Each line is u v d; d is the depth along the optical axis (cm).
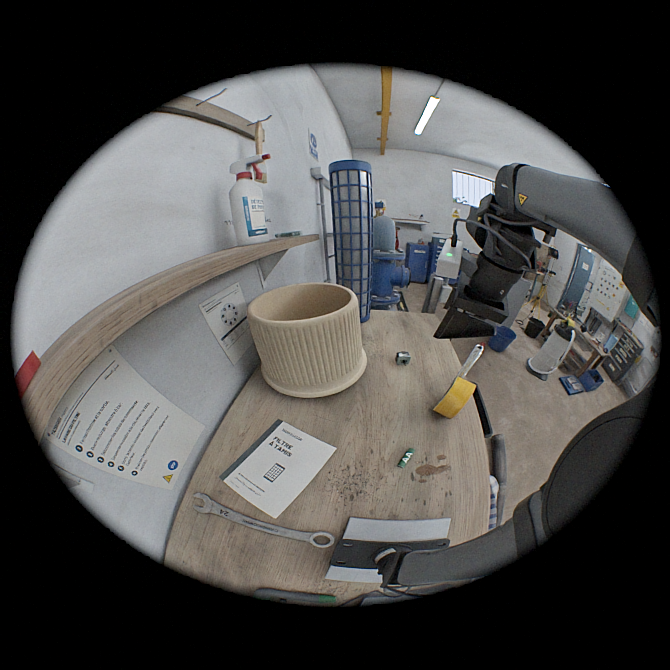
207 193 23.2
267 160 34.6
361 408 39.2
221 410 38.3
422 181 220.5
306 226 80.8
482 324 20.1
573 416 64.0
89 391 9.1
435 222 276.7
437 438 30.4
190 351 30.1
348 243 49.9
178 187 16.1
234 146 20.0
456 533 10.0
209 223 27.8
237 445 30.6
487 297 18.0
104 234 8.4
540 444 61.8
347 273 57.1
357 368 42.4
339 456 29.4
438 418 34.6
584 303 213.8
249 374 51.4
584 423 50.1
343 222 45.7
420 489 21.2
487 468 21.1
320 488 23.4
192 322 30.3
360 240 49.1
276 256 47.6
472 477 20.5
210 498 17.9
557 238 179.8
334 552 9.9
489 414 99.5
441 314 228.7
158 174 10.4
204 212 25.2
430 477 23.1
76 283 6.9
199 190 20.9
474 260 17.5
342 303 44.5
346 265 54.8
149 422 18.4
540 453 55.6
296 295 46.6
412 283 339.1
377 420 36.2
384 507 19.0
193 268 13.5
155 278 14.1
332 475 25.8
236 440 31.6
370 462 27.8
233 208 24.7
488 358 150.1
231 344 42.9
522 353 148.9
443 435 30.7
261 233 30.9
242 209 25.1
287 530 14.4
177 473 19.6
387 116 64.7
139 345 19.0
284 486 23.2
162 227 17.9
